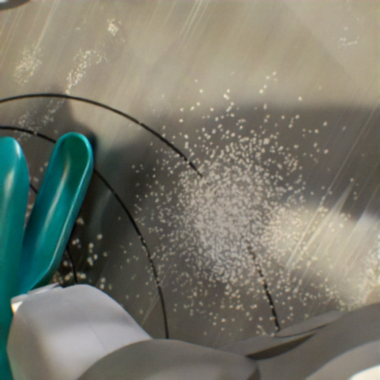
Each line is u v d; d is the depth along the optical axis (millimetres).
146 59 425
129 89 432
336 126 367
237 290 398
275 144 385
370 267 360
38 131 469
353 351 140
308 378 142
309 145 375
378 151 357
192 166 410
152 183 425
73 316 229
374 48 357
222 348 242
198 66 407
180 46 413
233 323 399
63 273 460
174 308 419
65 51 456
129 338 217
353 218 364
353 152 363
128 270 435
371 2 357
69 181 451
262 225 389
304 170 377
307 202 376
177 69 414
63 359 211
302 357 163
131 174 432
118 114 436
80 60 450
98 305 236
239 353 229
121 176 436
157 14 421
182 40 412
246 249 394
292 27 378
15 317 253
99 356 208
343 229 366
